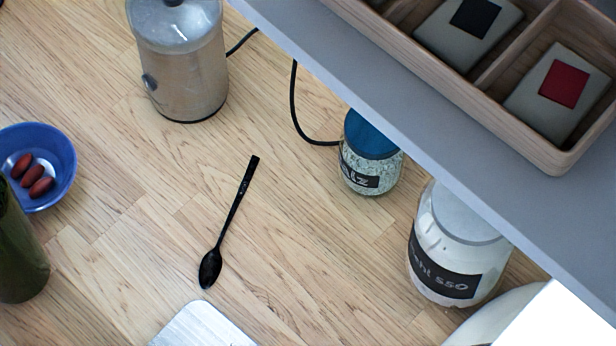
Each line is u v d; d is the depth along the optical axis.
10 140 1.241
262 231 1.221
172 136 1.270
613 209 0.623
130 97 1.292
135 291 1.191
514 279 1.199
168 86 1.203
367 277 1.199
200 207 1.233
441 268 1.087
